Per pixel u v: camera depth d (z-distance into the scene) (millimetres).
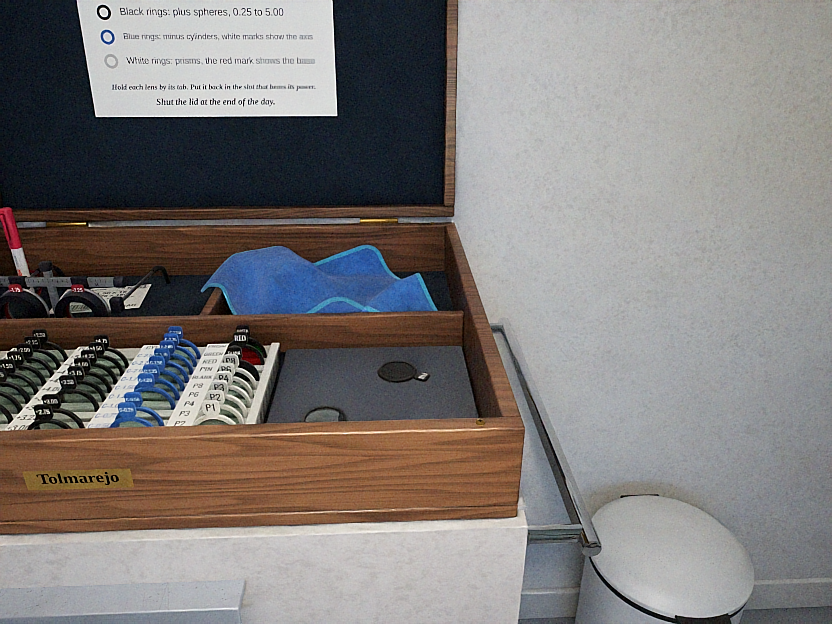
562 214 943
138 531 452
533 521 1205
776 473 1183
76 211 810
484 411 515
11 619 437
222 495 436
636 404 1099
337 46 777
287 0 757
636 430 1124
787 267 1000
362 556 462
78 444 412
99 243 808
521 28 830
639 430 1124
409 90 798
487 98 866
